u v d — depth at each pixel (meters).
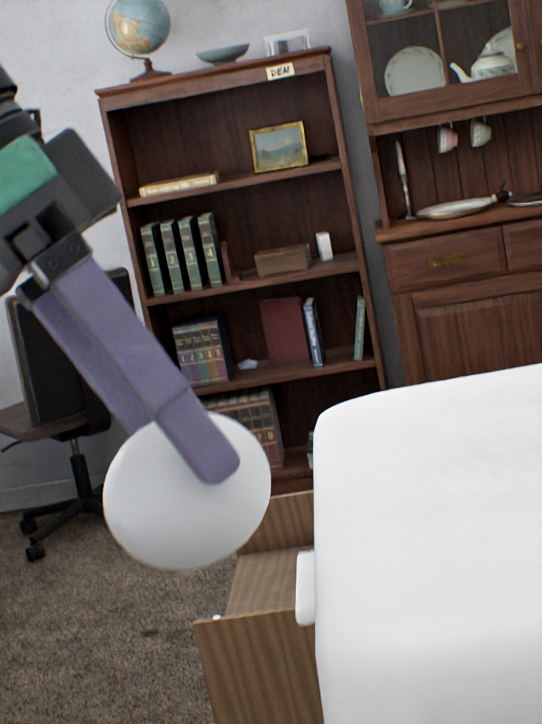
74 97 4.397
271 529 2.657
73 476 4.716
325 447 0.647
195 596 3.616
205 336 4.251
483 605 0.429
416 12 3.910
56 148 0.496
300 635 2.083
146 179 4.416
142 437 0.501
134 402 0.549
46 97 4.404
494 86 3.939
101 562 4.039
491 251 3.950
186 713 2.938
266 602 2.407
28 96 4.409
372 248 4.436
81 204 0.498
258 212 4.412
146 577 3.832
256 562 2.617
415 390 0.718
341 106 4.334
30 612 3.733
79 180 0.498
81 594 3.794
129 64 4.357
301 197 4.389
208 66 4.338
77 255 0.462
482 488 0.541
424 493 0.548
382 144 4.321
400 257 3.977
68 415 4.032
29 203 0.468
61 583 3.916
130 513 0.483
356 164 4.374
